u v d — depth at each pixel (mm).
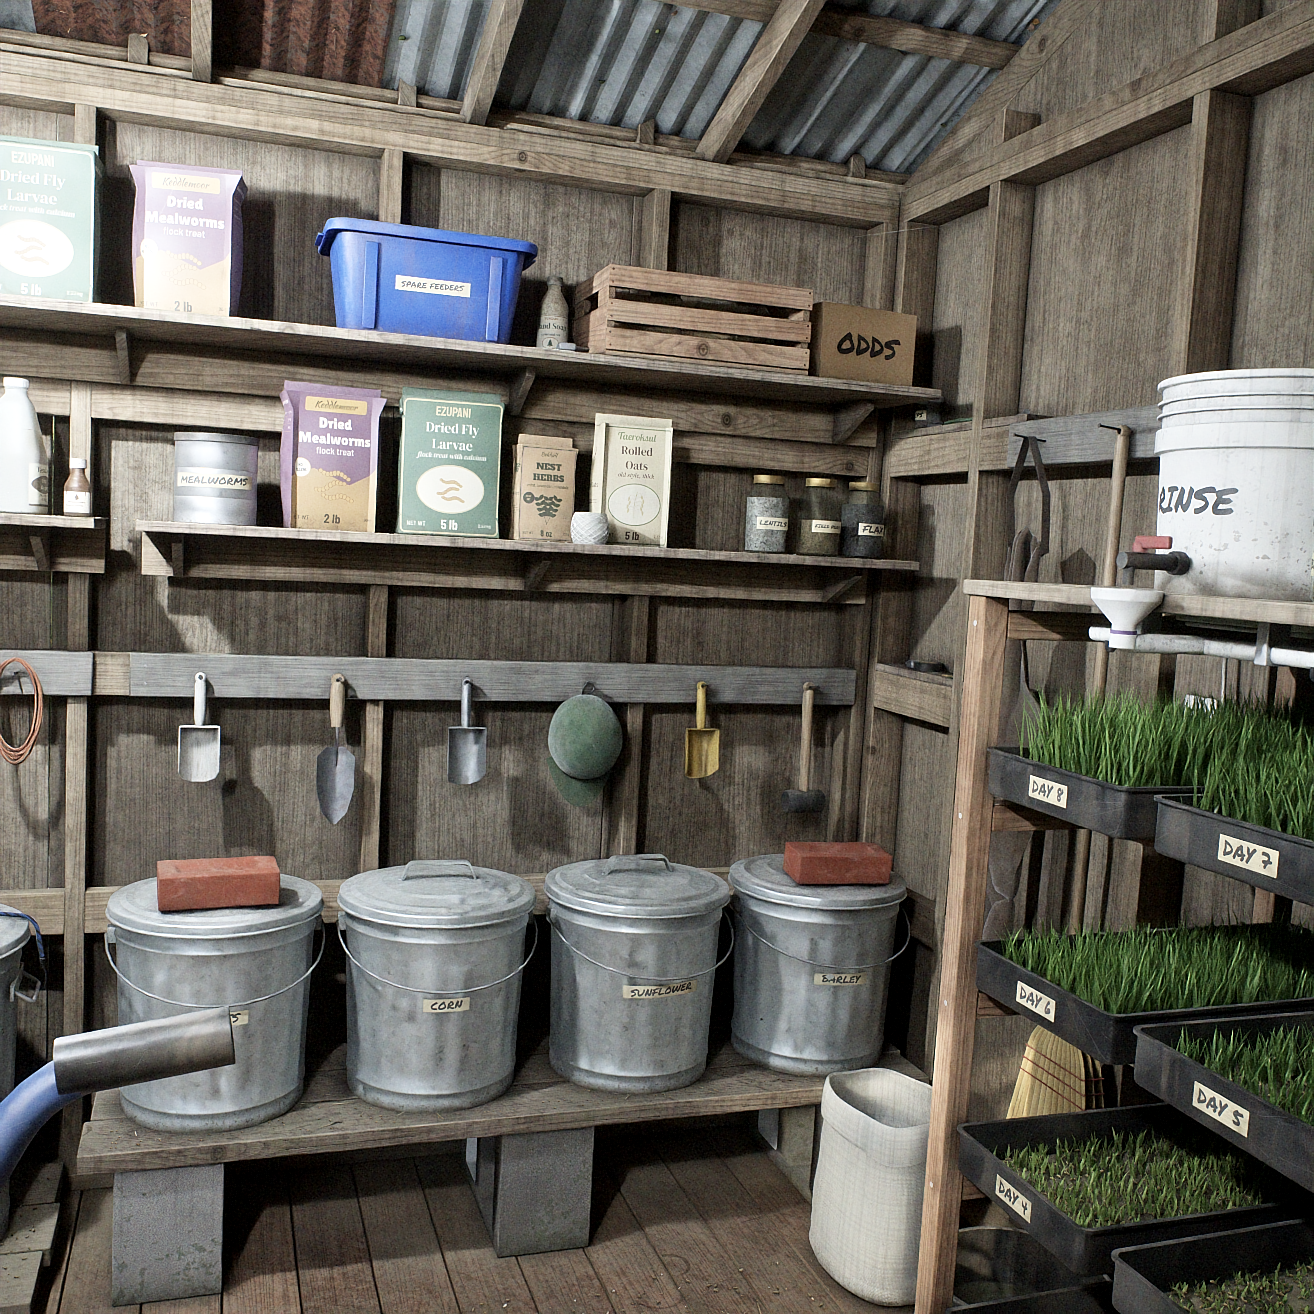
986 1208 2748
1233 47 2049
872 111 2993
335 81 2775
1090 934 1720
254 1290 2376
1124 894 2254
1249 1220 1544
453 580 2789
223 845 2799
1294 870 1197
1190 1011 1467
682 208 2979
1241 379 1313
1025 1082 2393
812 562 2793
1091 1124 1792
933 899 3018
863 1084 2657
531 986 3060
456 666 2810
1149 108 2234
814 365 2782
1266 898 1893
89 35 2621
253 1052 2372
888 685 3061
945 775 2980
